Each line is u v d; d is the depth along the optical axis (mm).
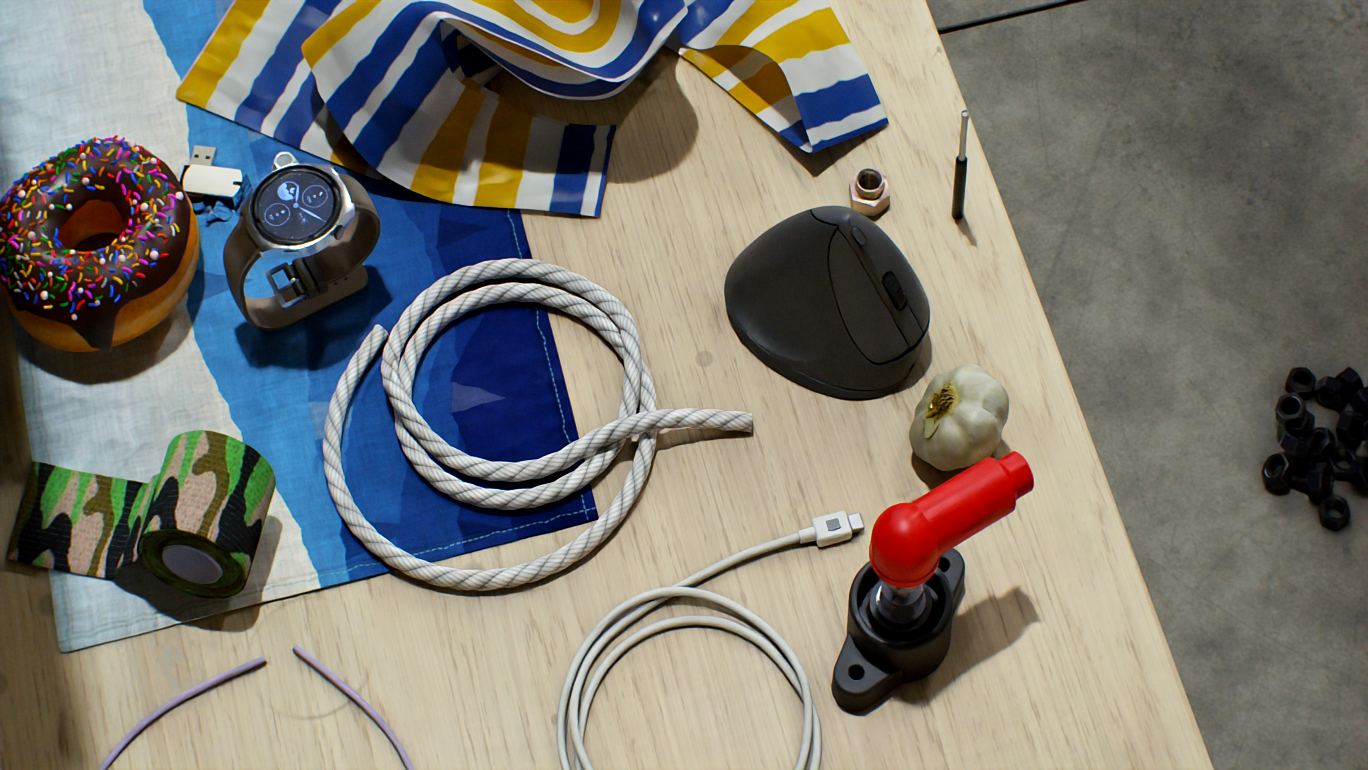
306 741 1273
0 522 1337
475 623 1303
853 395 1360
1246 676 2307
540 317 1391
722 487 1338
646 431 1346
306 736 1274
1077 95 2629
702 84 1466
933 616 1281
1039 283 2518
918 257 1406
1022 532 1322
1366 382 2455
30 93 1474
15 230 1367
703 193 1429
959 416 1311
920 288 1353
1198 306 2501
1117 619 1296
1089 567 1311
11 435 1363
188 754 1270
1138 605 1300
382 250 1414
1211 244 2536
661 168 1438
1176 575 2358
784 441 1351
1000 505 1239
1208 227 2546
